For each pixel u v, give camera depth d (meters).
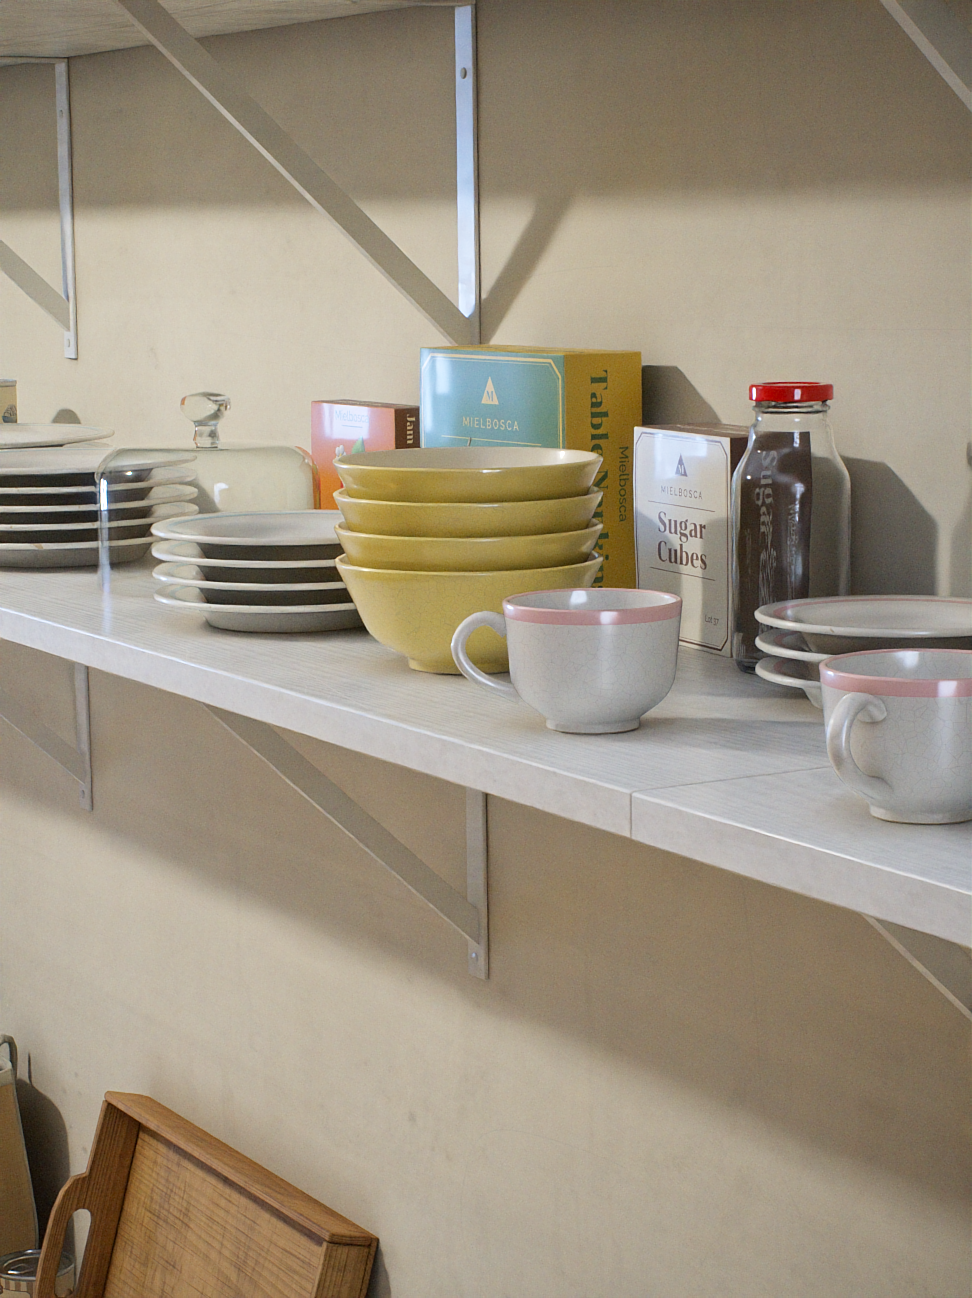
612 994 1.974
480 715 1.487
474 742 1.409
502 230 2.018
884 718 1.184
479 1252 2.166
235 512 1.910
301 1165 2.420
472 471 1.563
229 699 1.640
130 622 1.855
